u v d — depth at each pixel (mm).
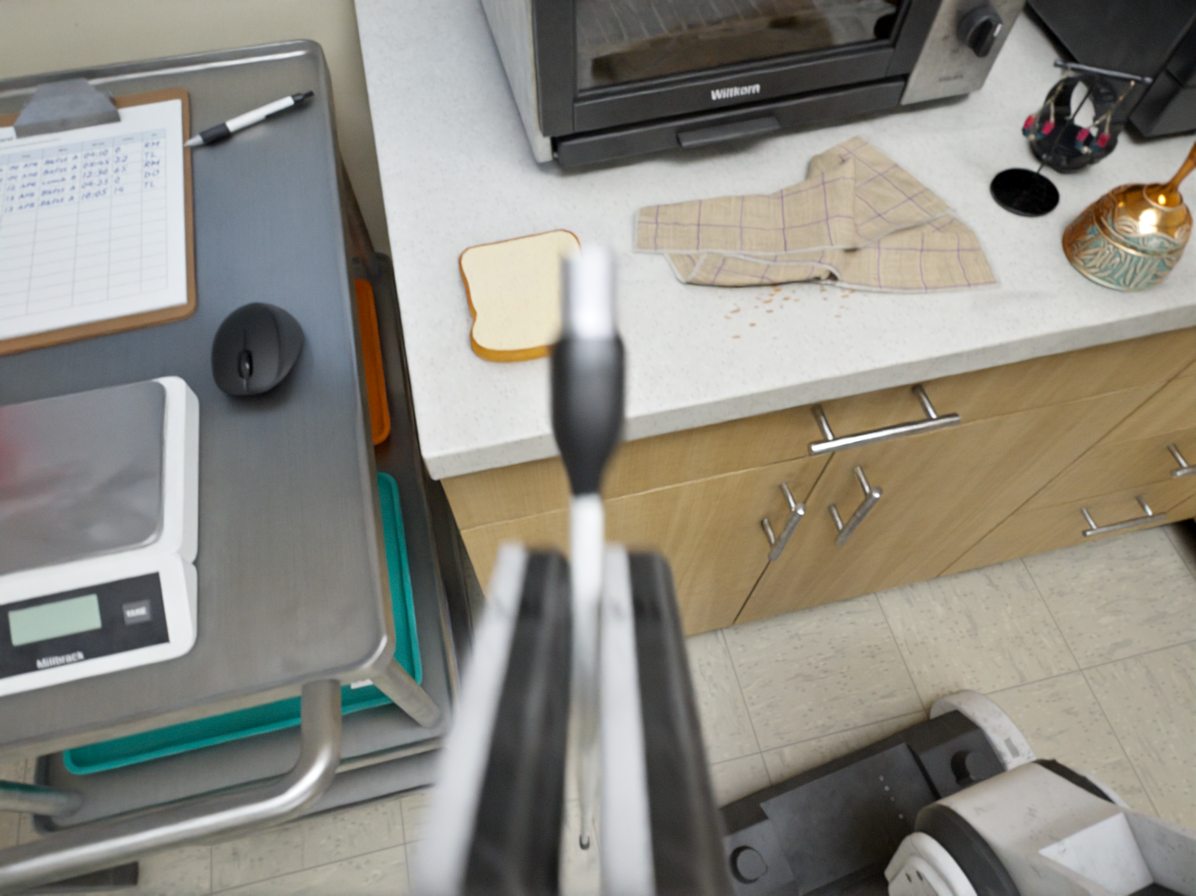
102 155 751
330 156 759
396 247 630
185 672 519
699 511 813
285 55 834
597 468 86
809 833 1070
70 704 508
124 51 840
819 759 1297
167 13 817
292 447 603
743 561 1002
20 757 500
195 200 731
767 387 567
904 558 1180
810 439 720
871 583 1271
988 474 928
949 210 651
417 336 587
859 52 628
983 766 1058
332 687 505
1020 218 650
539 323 577
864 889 1057
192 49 855
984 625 1410
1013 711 1337
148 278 676
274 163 756
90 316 655
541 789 59
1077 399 792
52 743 490
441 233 638
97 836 450
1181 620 1416
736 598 1154
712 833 55
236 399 624
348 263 687
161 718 498
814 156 666
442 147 688
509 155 683
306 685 503
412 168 675
